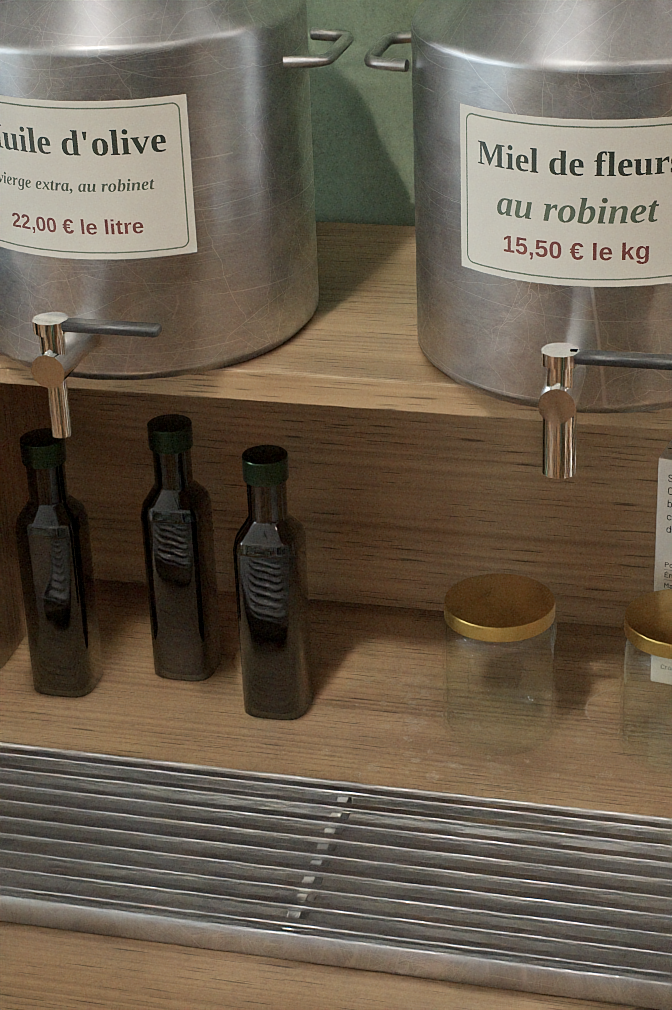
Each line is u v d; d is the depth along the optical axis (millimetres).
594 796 1449
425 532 1658
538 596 1485
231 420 1655
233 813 1410
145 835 1390
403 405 1314
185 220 1273
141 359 1308
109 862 1362
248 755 1510
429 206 1262
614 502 1605
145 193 1259
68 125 1241
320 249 1529
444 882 1330
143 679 1610
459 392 1300
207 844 1380
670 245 1197
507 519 1634
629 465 1587
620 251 1195
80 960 1309
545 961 1262
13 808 1454
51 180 1261
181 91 1238
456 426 1609
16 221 1287
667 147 1170
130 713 1567
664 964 1280
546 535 1632
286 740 1526
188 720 1555
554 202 1189
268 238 1314
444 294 1271
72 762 1471
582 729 1525
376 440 1631
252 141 1279
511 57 1166
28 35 1231
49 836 1391
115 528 1729
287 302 1348
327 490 1662
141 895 1360
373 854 1391
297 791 1450
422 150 1257
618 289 1207
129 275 1282
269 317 1336
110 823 1434
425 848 1364
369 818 1428
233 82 1254
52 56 1224
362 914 1305
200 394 1346
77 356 1266
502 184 1200
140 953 1314
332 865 1382
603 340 1221
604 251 1196
